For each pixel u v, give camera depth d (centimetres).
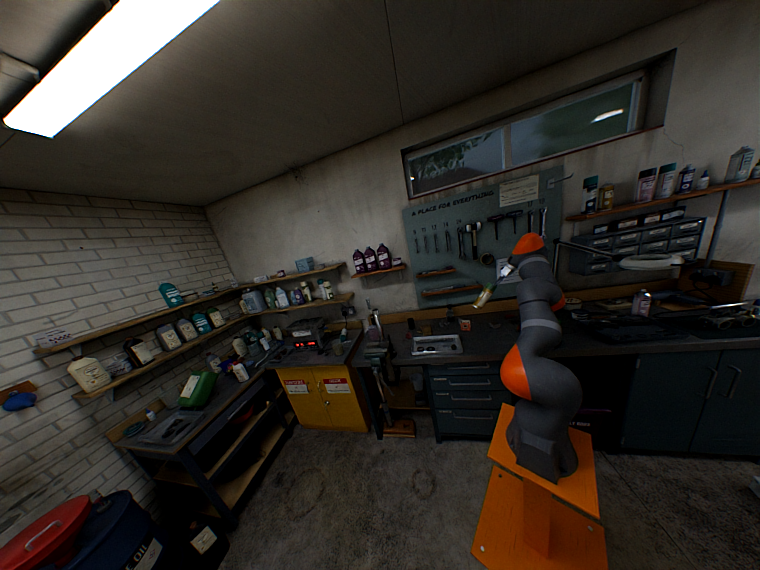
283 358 181.9
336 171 168.5
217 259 217.9
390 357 134.7
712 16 102.4
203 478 128.6
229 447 151.5
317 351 186.9
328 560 117.3
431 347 144.8
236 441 155.3
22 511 102.3
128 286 150.4
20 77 63.2
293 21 66.3
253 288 215.5
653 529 101.3
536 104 133.9
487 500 124.9
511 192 143.4
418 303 188.7
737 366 98.5
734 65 105.9
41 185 116.1
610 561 95.6
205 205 208.8
